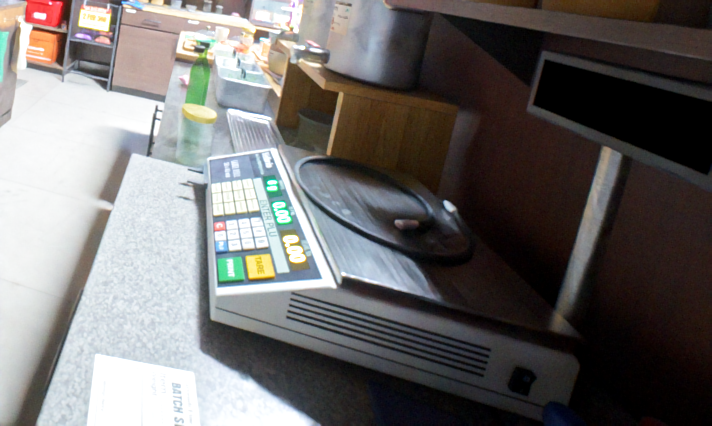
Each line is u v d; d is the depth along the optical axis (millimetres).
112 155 2609
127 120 3212
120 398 371
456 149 767
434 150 760
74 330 432
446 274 453
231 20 3618
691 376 394
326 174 654
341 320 426
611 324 468
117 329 440
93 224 1915
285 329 439
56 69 4104
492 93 702
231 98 1349
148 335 439
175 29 3616
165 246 582
